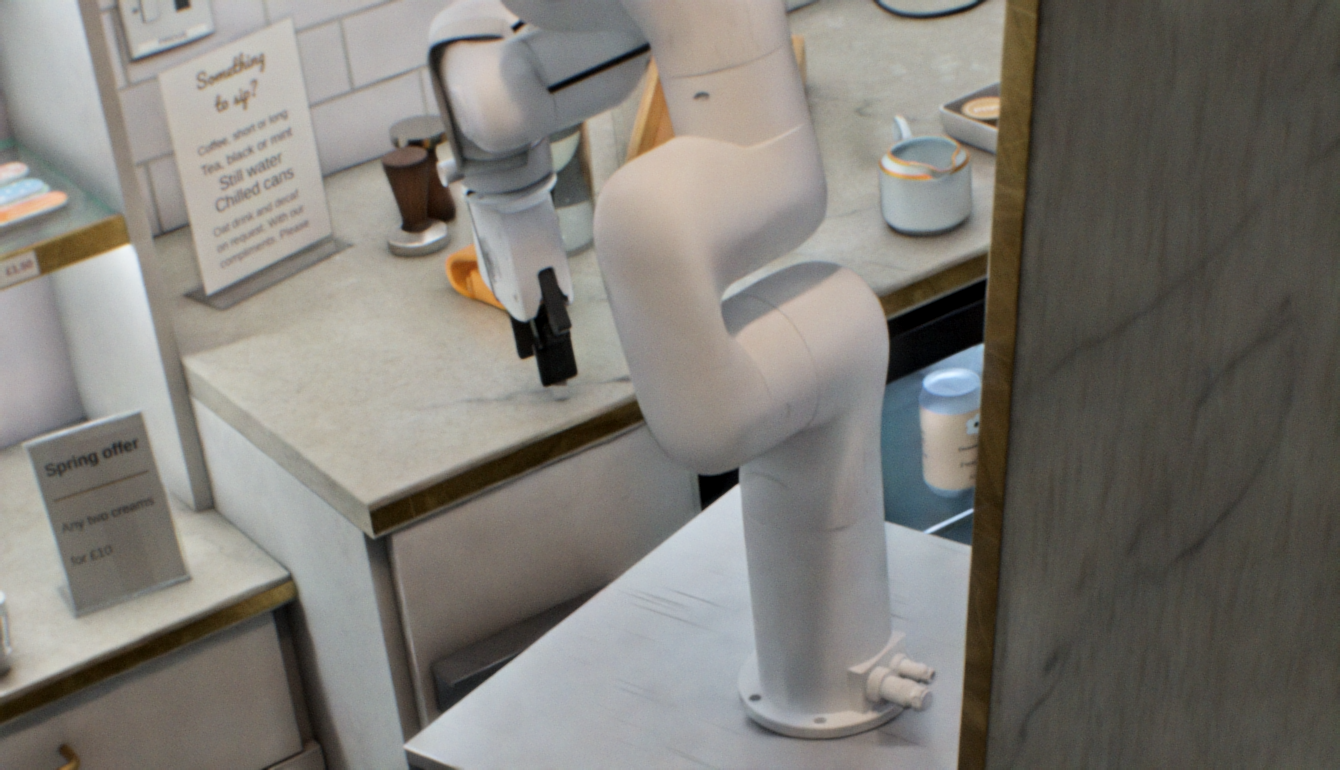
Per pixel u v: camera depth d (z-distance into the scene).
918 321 2.404
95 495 2.263
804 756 1.803
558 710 1.876
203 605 2.284
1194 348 1.076
